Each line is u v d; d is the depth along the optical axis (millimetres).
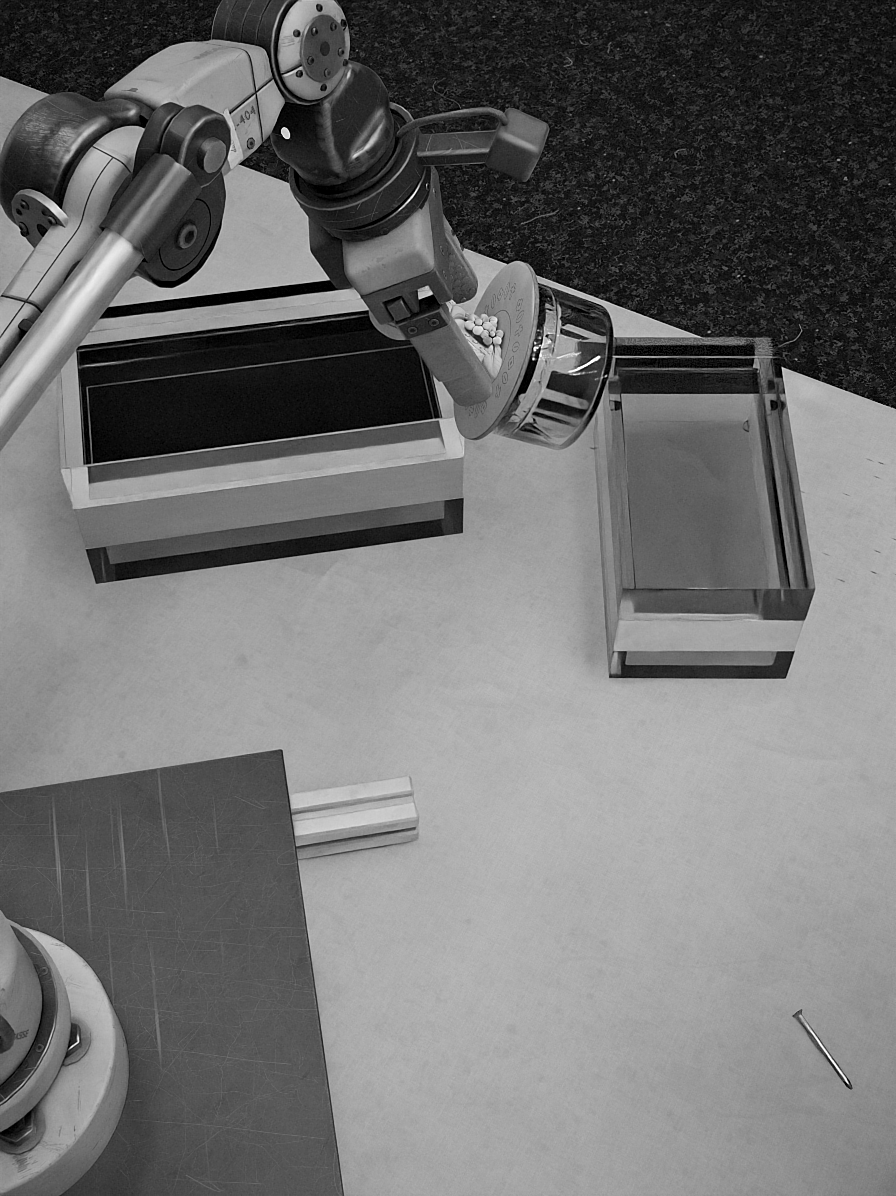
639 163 2566
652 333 1225
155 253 545
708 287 2411
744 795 1004
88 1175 835
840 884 971
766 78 2685
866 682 1051
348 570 1100
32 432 1169
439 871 975
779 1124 890
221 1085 862
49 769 1013
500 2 2799
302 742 1024
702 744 1025
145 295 1246
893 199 2521
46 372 505
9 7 2787
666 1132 887
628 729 1031
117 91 571
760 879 973
